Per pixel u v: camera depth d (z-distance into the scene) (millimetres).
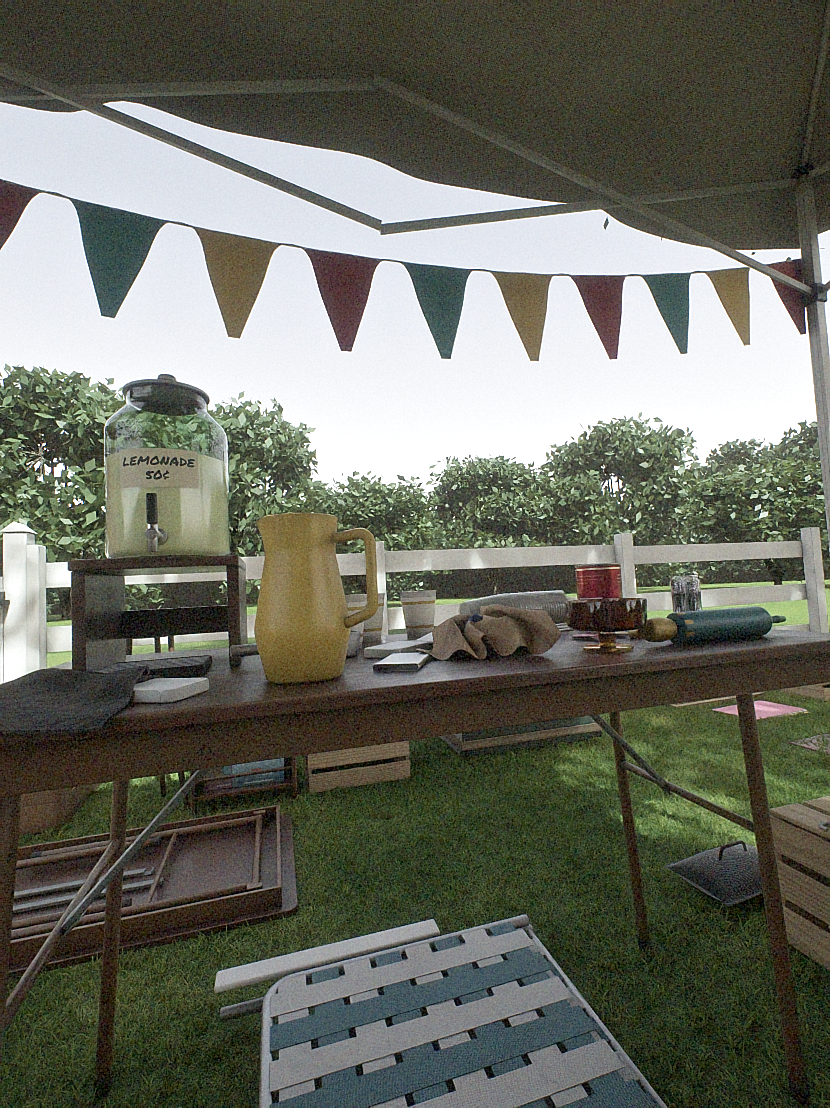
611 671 636
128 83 989
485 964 1020
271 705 521
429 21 977
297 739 550
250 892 1350
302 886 1451
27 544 2574
